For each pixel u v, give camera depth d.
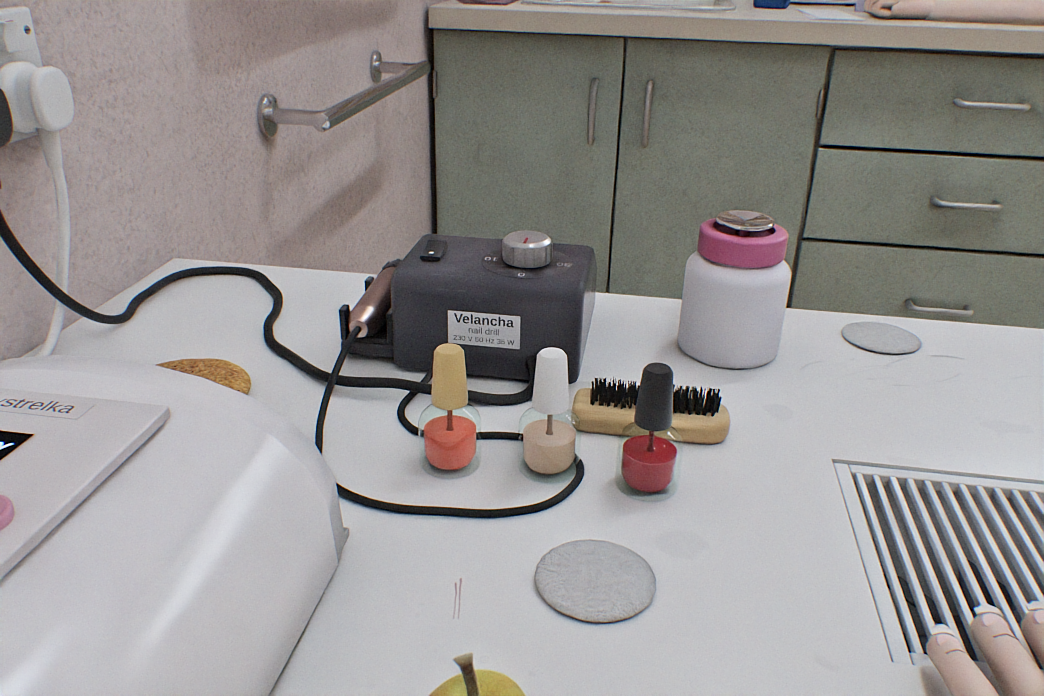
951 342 0.618
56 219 0.586
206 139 0.772
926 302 1.511
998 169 1.398
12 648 0.233
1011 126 1.367
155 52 0.683
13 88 0.511
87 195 0.616
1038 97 1.343
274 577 0.315
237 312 0.635
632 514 0.427
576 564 0.386
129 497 0.292
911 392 0.548
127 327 0.608
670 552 0.401
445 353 0.429
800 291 1.538
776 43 1.372
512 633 0.353
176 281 0.687
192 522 0.296
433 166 1.577
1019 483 0.462
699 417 0.485
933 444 0.493
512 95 1.469
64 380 0.344
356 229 1.192
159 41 0.687
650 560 0.396
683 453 0.478
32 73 0.509
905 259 1.484
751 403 0.531
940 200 1.433
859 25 1.321
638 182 1.499
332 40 1.043
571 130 1.479
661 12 1.417
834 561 0.398
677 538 0.411
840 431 0.503
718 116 1.431
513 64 1.447
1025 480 0.464
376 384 0.520
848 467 0.472
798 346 0.606
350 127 1.132
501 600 0.370
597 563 0.387
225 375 0.527
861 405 0.532
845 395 0.543
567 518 0.423
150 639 0.259
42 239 0.575
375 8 1.186
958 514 0.436
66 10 0.577
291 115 0.874
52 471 0.286
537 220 1.558
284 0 0.903
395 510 0.421
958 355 0.599
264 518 0.320
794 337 0.619
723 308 0.552
